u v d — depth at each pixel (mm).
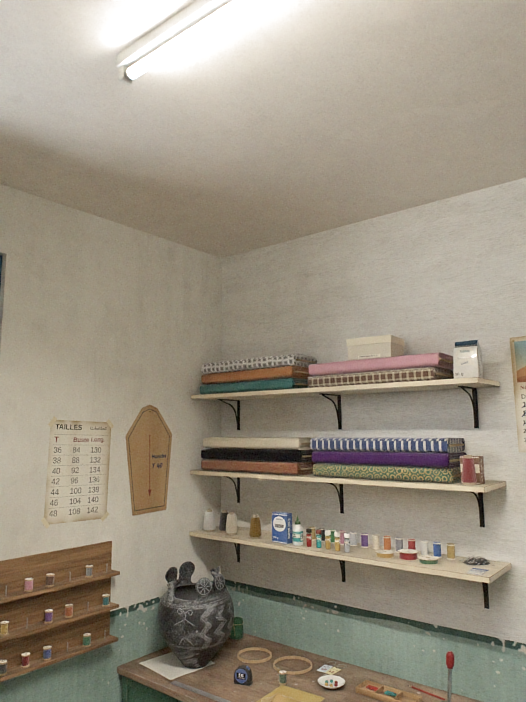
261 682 2262
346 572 2504
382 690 2169
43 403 2278
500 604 2087
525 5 1298
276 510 2784
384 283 2544
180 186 2265
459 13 1324
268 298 2967
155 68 1522
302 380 2600
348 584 2491
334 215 2584
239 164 2081
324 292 2746
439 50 1455
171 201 2414
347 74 1554
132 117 1761
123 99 1664
